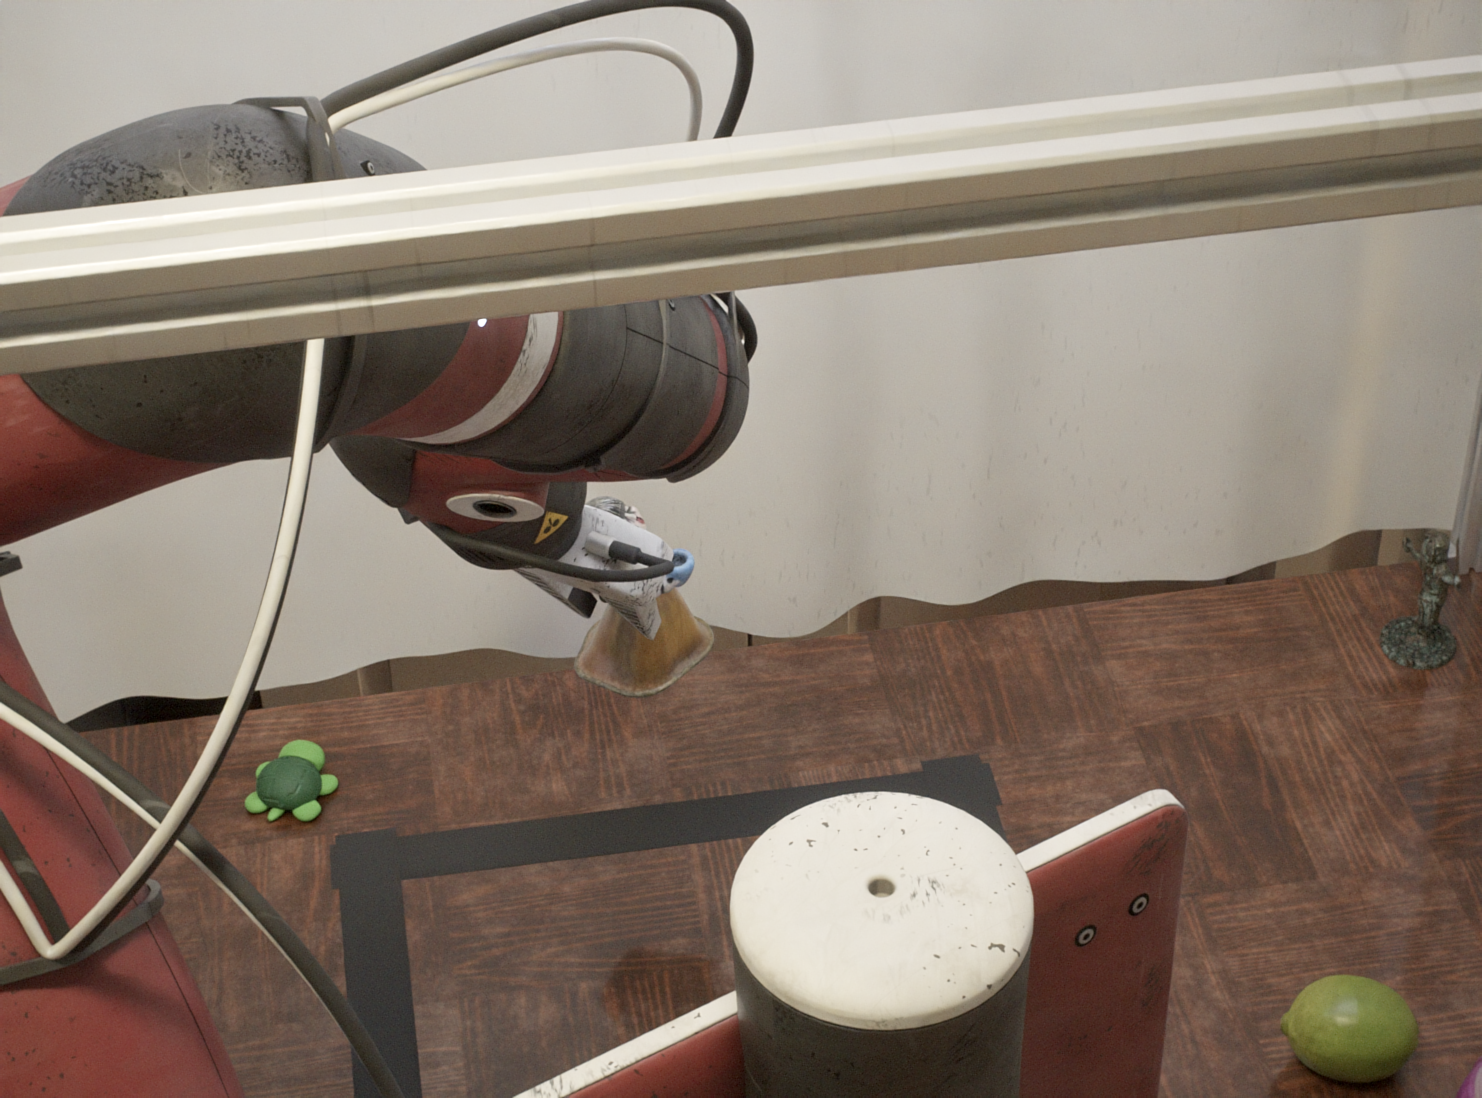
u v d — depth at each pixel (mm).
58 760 857
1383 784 1623
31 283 440
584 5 819
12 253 451
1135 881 816
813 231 463
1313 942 1527
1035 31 1520
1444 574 1664
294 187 458
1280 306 1648
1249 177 470
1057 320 1653
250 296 454
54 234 450
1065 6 1517
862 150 464
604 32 1471
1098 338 1659
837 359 1628
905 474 1708
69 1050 823
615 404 979
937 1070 710
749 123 1515
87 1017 828
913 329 1635
